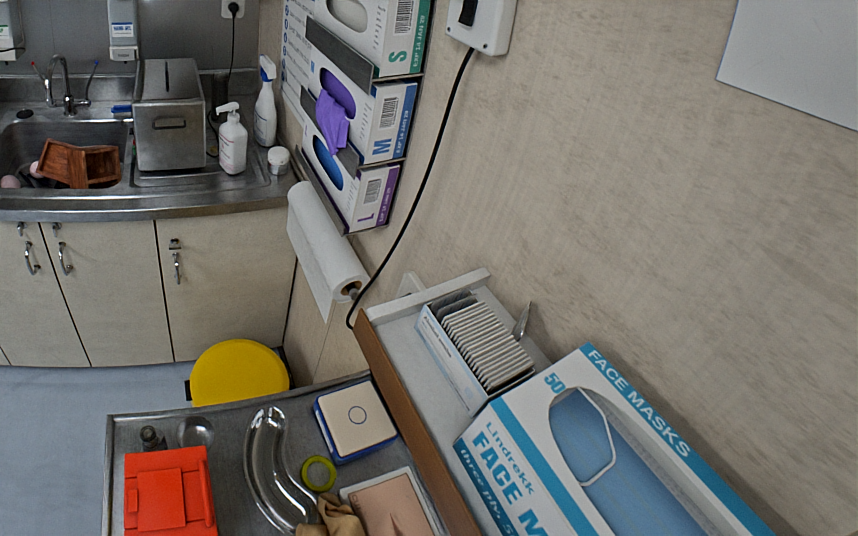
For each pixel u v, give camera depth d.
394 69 0.482
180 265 0.923
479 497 0.147
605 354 0.189
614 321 0.191
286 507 0.315
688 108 0.172
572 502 0.100
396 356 0.275
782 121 0.115
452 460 0.176
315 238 0.649
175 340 1.009
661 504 0.090
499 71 0.361
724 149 0.145
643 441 0.126
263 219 0.931
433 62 0.476
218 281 0.964
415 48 0.481
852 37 0.086
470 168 0.394
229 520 0.300
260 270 0.982
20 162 1.175
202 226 0.900
